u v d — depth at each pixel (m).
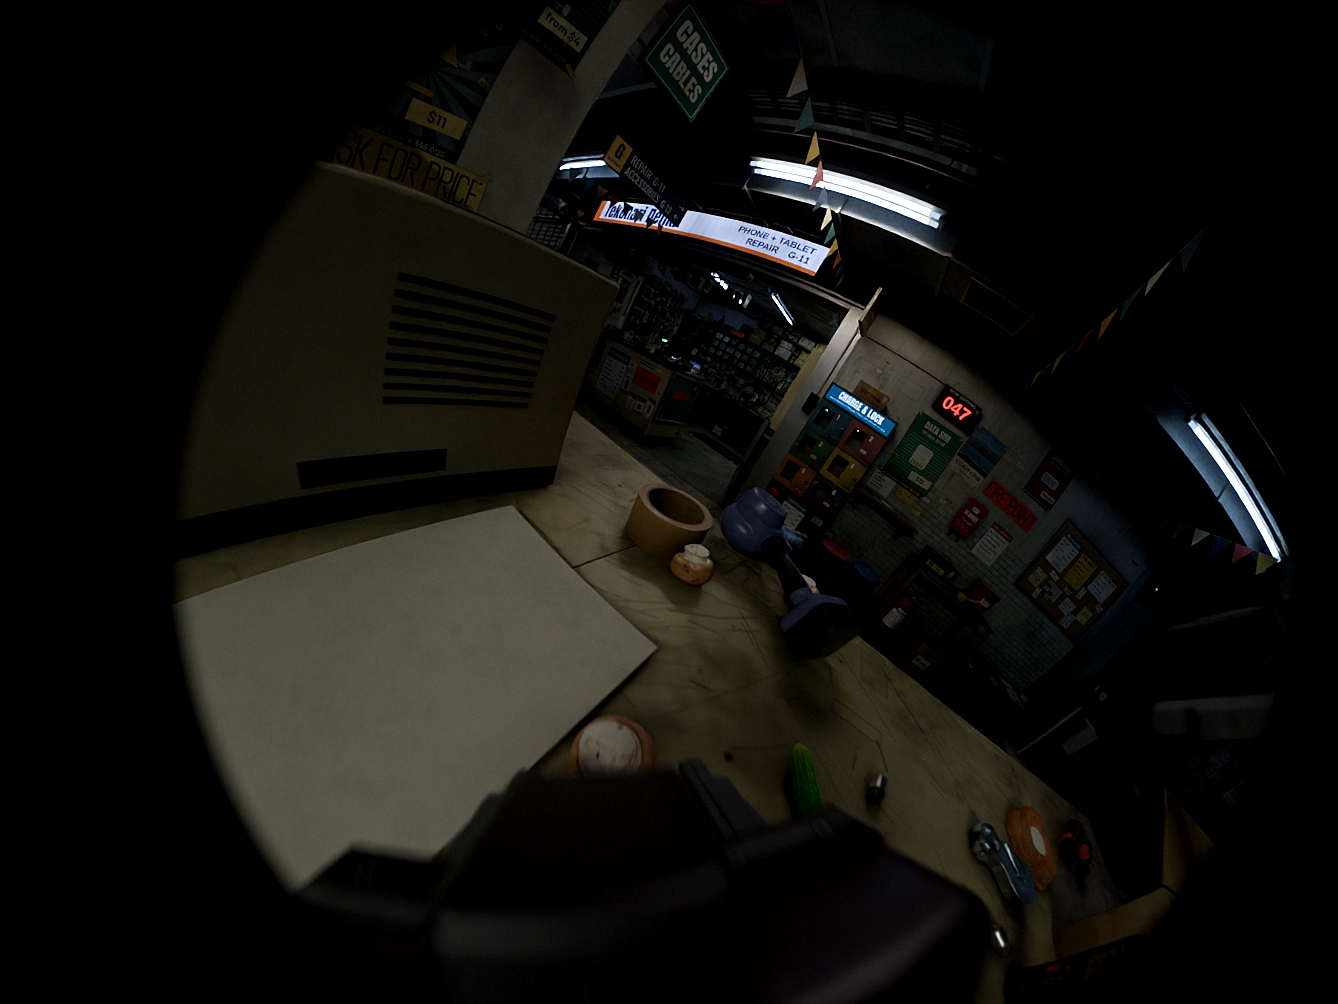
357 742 0.076
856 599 2.647
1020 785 0.310
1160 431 0.833
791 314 4.405
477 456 0.237
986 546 2.071
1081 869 0.174
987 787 0.281
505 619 0.179
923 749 0.297
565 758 0.144
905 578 2.421
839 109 0.616
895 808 0.214
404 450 0.172
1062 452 1.656
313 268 0.057
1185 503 0.945
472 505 0.249
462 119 0.245
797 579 0.357
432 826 0.074
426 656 0.128
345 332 0.093
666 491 0.396
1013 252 0.945
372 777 0.071
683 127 1.048
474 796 0.096
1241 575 0.689
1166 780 1.481
